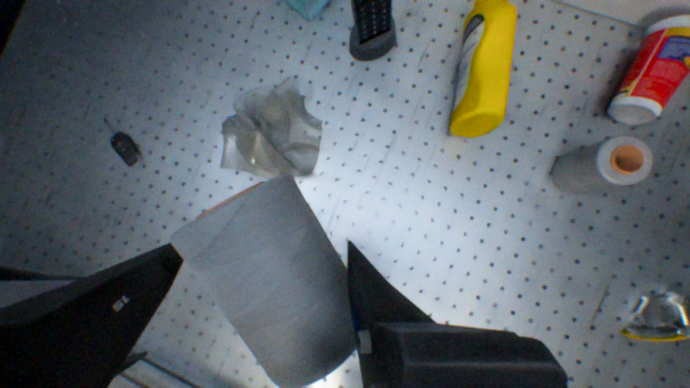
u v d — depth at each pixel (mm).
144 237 442
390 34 395
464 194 398
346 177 416
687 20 324
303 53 433
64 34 477
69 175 461
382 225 407
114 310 93
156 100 453
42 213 462
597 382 368
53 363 76
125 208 451
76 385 82
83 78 468
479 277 390
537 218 387
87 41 471
